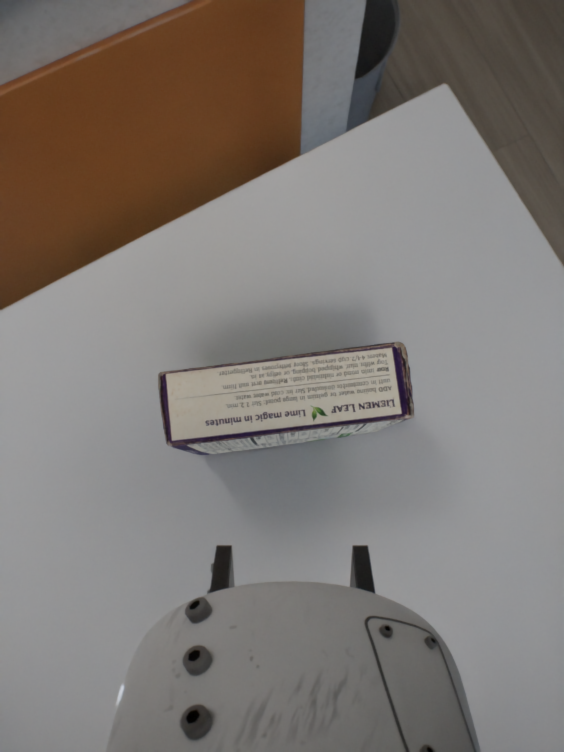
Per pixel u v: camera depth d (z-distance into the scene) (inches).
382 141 12.05
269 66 16.82
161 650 4.97
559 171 46.18
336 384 8.53
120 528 11.08
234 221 11.87
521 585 10.81
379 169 11.97
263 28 15.27
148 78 15.11
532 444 11.16
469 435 11.20
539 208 45.78
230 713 4.19
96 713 10.63
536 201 45.86
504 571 10.85
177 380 8.54
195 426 8.45
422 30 48.07
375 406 8.47
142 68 14.69
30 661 10.77
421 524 10.99
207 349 11.52
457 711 4.63
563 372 11.33
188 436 8.43
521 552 10.89
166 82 15.55
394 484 11.10
